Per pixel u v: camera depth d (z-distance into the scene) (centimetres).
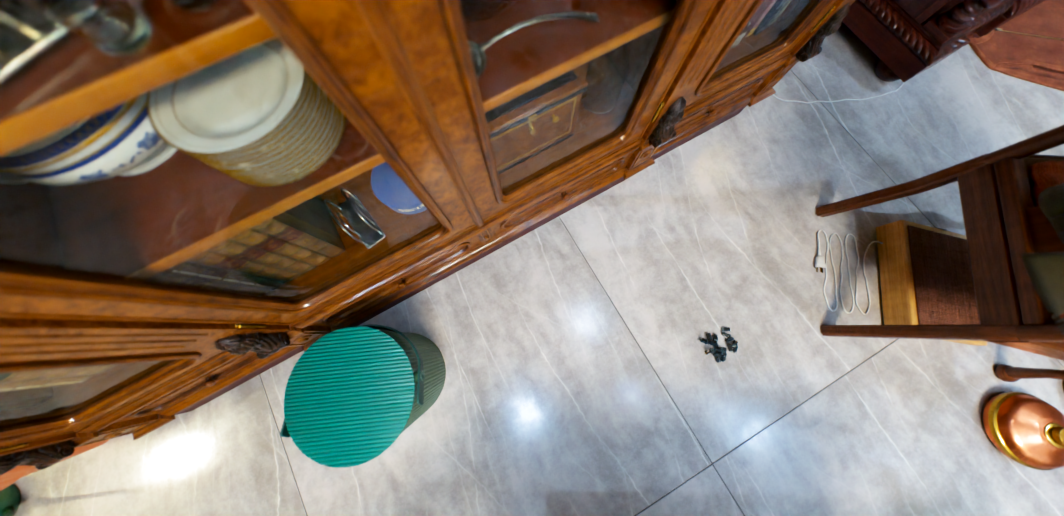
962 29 109.0
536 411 104.2
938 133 125.2
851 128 126.3
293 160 45.0
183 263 55.4
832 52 134.9
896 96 129.4
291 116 41.1
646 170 123.6
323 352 77.1
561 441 102.0
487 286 114.1
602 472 99.7
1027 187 72.7
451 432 103.1
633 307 111.5
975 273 77.5
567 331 109.9
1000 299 72.6
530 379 106.5
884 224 116.9
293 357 109.5
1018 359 105.3
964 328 77.3
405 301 113.3
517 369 107.3
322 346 77.3
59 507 100.0
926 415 101.9
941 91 129.6
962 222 116.6
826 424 101.8
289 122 40.9
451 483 99.7
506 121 64.4
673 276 113.8
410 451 102.0
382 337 77.7
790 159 123.6
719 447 100.8
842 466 99.0
